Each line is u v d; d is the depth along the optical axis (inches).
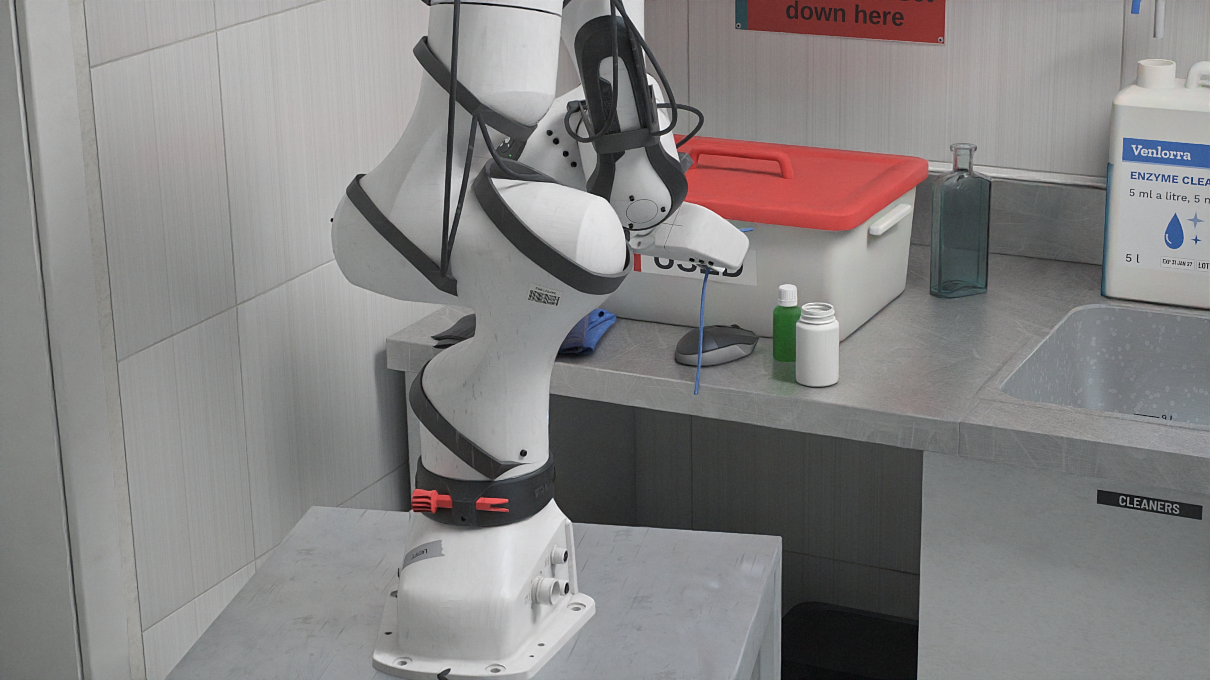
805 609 117.67
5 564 89.65
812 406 96.67
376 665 74.00
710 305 105.40
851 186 105.51
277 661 74.75
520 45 72.28
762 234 102.82
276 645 75.89
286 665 74.46
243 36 94.22
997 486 95.57
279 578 81.08
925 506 97.39
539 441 75.57
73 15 84.51
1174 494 92.08
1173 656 94.18
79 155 84.91
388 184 73.43
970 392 97.08
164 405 92.51
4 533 89.17
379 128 104.69
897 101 117.75
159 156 90.15
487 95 72.12
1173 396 108.07
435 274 72.58
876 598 126.98
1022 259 116.02
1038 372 103.20
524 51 72.36
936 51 115.99
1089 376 109.31
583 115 87.71
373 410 107.35
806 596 129.02
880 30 116.91
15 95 82.31
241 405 97.45
